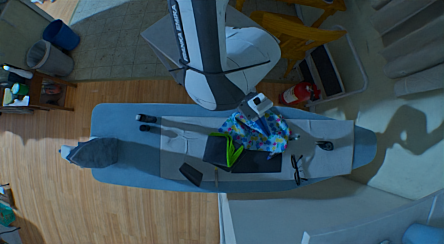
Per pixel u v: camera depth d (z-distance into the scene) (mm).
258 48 253
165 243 1409
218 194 1357
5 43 822
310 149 628
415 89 431
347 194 672
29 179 1439
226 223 697
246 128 614
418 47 416
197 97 260
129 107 641
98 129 633
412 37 411
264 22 728
